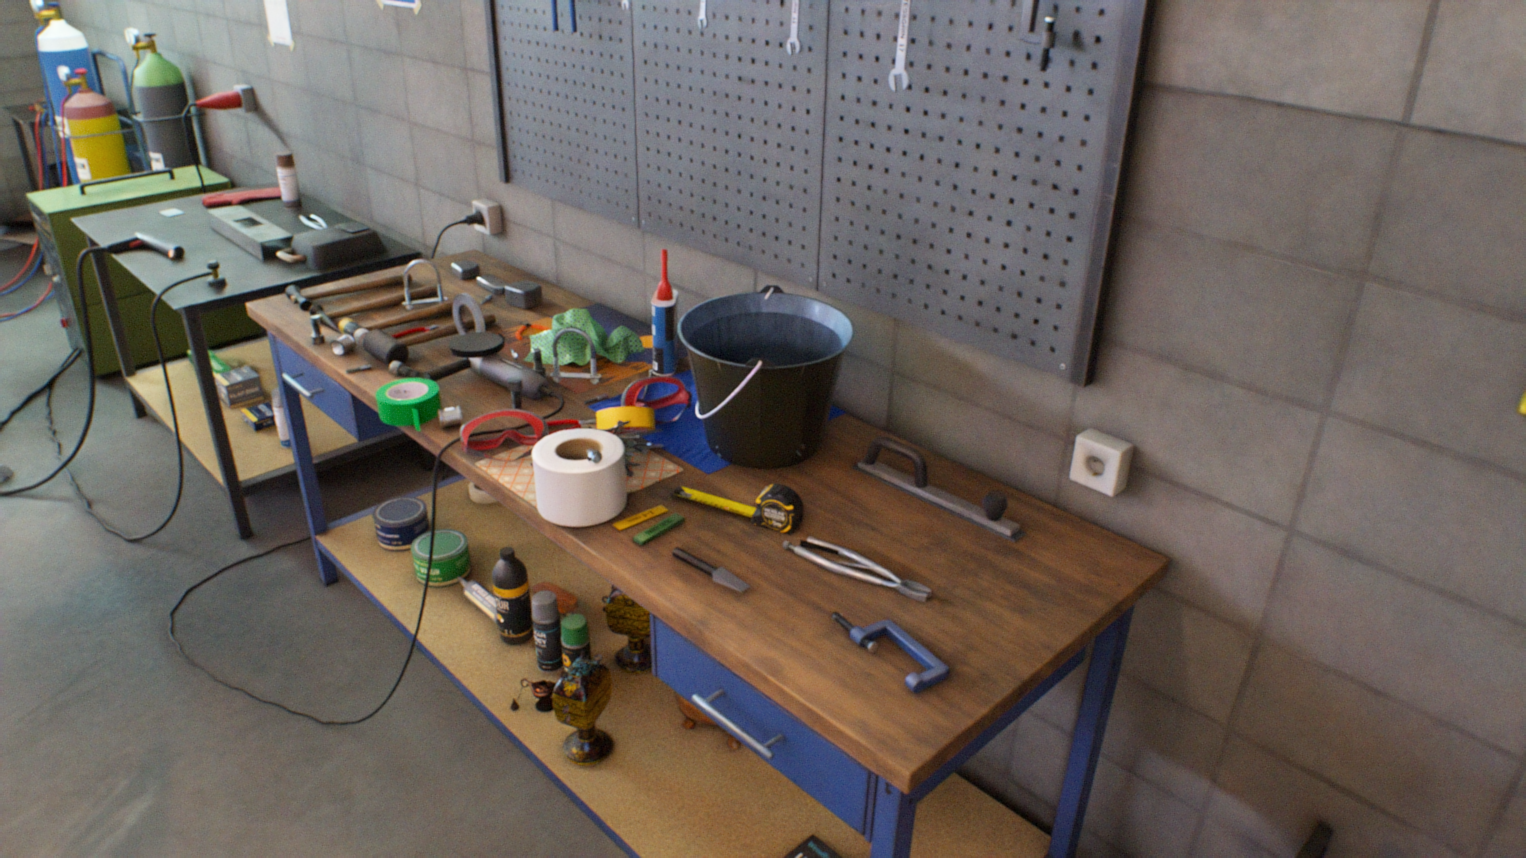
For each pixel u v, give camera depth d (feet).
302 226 11.616
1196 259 4.950
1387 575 4.729
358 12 10.523
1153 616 5.762
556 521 5.670
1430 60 3.973
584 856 7.173
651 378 6.857
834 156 6.347
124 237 11.220
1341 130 4.298
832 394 6.250
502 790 7.695
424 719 8.345
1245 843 5.760
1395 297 4.346
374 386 7.243
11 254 18.988
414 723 8.301
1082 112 5.074
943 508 5.890
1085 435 5.594
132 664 8.826
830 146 6.345
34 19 19.945
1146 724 6.024
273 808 7.466
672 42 7.091
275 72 12.658
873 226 6.295
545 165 8.724
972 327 5.987
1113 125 4.936
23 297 16.919
